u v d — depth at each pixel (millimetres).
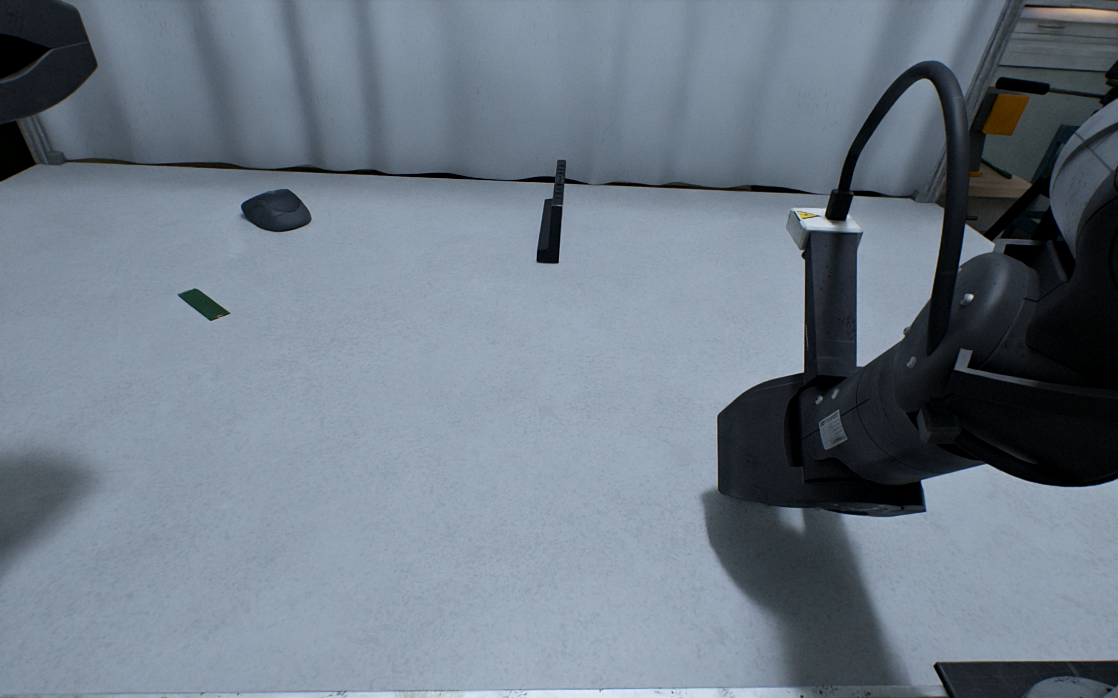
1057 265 204
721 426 438
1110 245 170
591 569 423
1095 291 179
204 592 392
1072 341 192
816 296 353
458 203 951
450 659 366
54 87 300
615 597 406
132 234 800
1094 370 194
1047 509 493
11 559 403
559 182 816
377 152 1030
